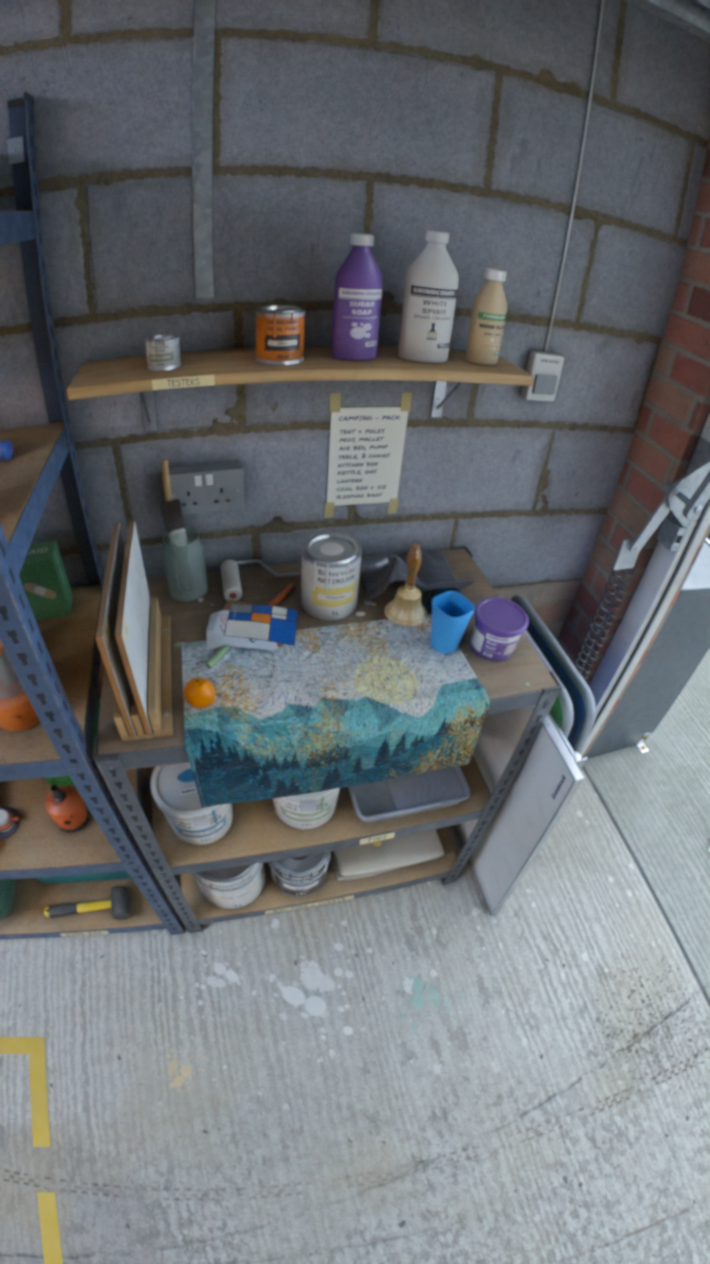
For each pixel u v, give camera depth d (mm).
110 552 789
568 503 1248
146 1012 1179
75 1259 660
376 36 540
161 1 447
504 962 1338
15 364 763
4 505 625
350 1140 972
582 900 1477
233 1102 1027
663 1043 1117
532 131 674
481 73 598
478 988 1283
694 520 1056
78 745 745
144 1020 1162
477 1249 750
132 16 453
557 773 975
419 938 1395
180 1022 1171
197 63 526
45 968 1223
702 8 398
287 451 1006
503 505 1209
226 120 598
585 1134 953
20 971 1201
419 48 561
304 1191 867
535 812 1091
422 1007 1243
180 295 769
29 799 1091
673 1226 723
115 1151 889
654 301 928
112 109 545
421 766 981
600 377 1032
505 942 1384
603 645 1393
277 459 1012
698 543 1108
